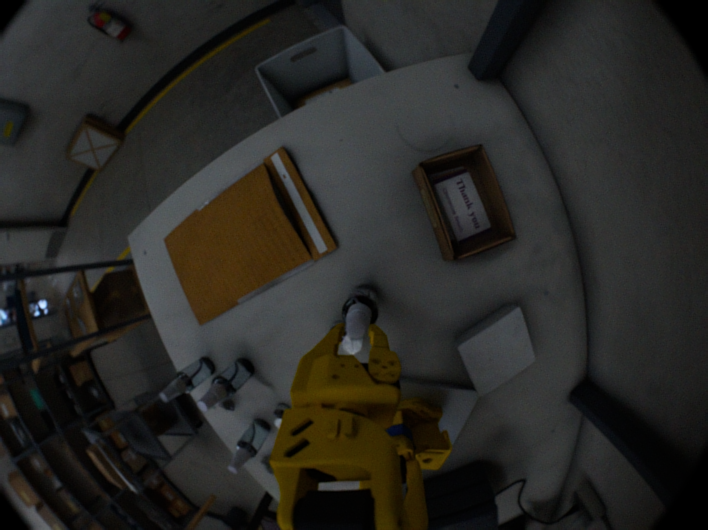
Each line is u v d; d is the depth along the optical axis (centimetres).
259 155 30.6
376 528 5.1
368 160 28.6
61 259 181.4
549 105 18.7
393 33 43.6
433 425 27.0
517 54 17.8
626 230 14.1
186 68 126.2
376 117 27.9
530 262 26.4
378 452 8.5
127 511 101.7
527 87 20.4
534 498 28.2
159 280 35.5
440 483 28.5
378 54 61.7
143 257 35.8
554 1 6.3
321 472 9.2
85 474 80.9
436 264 28.6
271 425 34.6
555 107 17.9
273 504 154.3
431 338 29.4
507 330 24.8
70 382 149.8
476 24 19.9
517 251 26.7
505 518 29.9
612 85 7.7
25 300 43.8
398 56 50.8
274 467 8.9
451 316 28.8
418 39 36.6
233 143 124.8
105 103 99.8
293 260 30.4
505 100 24.5
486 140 25.9
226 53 120.3
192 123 128.3
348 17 59.2
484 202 26.5
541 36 12.0
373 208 29.1
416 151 27.6
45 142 72.3
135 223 143.1
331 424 10.1
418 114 27.0
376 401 12.2
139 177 139.6
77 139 99.0
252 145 30.7
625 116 8.2
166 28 78.5
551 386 26.8
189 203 33.1
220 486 163.9
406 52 45.4
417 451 22.8
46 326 142.5
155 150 135.2
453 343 29.0
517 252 26.7
